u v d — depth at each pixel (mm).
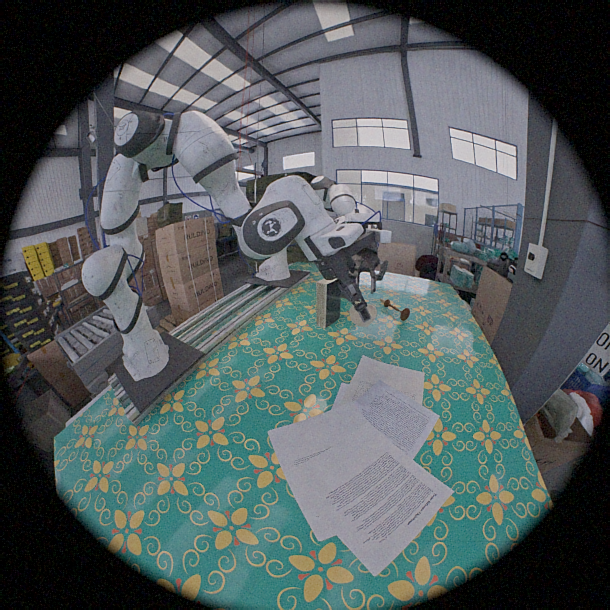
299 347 646
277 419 402
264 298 901
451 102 2433
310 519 189
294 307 904
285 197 307
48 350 551
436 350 591
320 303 711
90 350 601
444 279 1550
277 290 997
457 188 4320
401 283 1198
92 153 3539
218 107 5596
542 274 306
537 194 253
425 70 2021
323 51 2409
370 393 462
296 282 1081
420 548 100
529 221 342
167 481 202
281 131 10502
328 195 838
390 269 3597
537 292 342
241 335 707
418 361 554
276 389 486
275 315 840
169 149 198
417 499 191
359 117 4376
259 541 139
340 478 267
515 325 488
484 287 973
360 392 468
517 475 130
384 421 379
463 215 4689
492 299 849
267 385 498
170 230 1378
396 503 196
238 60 2489
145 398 344
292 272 1235
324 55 2615
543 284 305
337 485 253
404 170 4938
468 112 2353
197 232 1643
